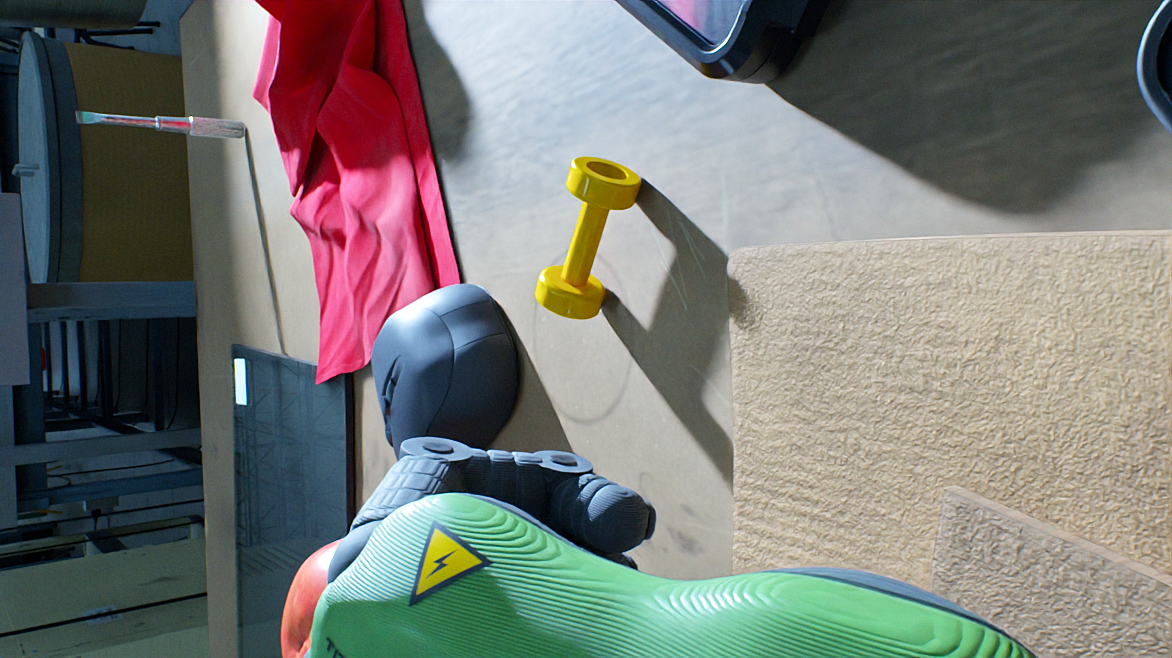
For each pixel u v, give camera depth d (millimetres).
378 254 491
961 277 211
